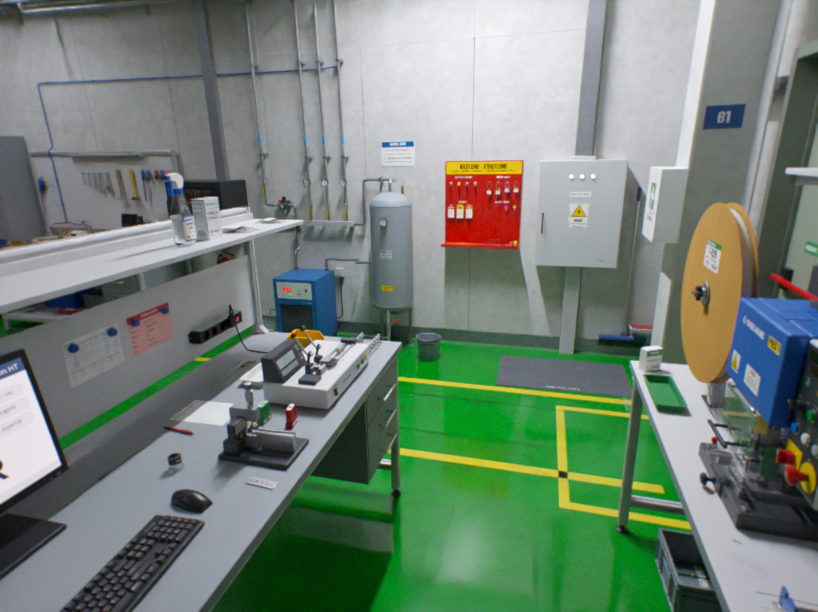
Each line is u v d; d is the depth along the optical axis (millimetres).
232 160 4898
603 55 3842
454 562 2247
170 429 1714
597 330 4452
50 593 1099
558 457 2988
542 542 2352
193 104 4834
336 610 2029
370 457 2165
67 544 1232
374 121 4431
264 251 5099
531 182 4236
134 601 1054
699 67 2914
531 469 2880
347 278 4944
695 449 1557
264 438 1559
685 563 2210
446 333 4834
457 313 4749
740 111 2971
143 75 4883
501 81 4073
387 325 4487
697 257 1828
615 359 4352
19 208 5429
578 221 4028
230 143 4851
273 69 4533
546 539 2370
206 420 1774
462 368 4225
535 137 4127
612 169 3857
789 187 2812
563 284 4412
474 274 4595
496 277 4550
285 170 4784
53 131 5336
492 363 4313
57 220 5612
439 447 3107
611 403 3607
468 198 4396
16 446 1231
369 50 4270
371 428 2153
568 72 3933
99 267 1451
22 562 1185
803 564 1138
